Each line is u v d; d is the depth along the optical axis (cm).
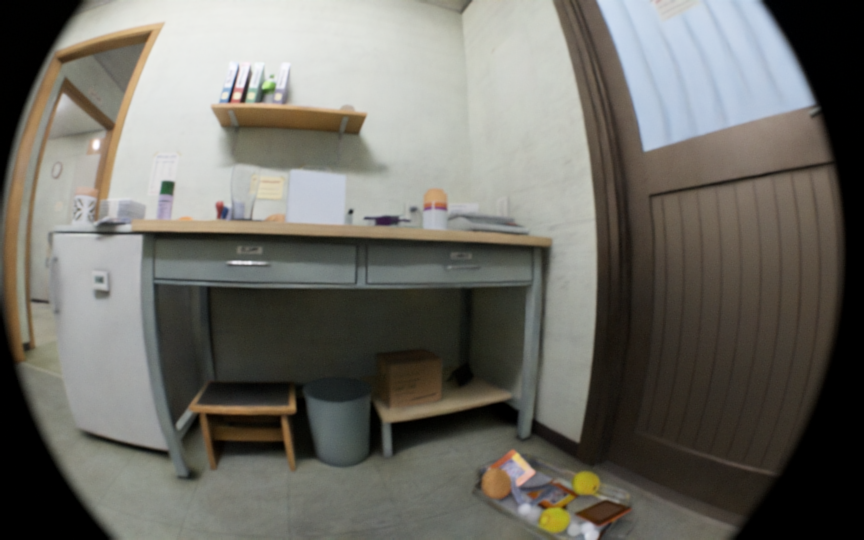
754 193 41.7
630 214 79.7
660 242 70.7
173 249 62.8
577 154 93.6
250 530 45.8
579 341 91.3
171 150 106.5
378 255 83.8
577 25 83.7
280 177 127.2
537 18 103.6
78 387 49.3
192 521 40.7
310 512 58.8
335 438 83.1
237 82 102.3
